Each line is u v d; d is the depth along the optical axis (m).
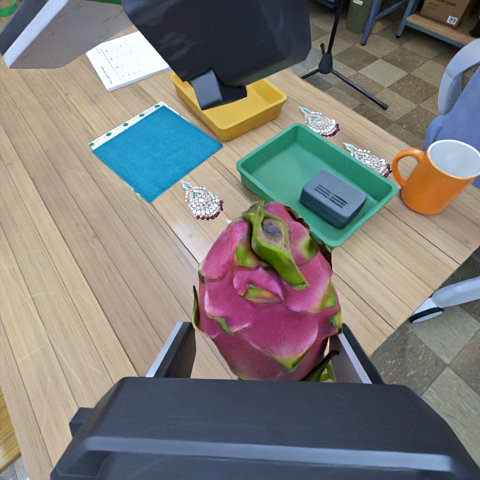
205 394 0.090
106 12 0.081
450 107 1.079
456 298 0.974
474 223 0.493
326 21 2.293
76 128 0.667
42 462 0.359
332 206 0.474
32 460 0.361
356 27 2.154
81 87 0.745
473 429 0.958
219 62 0.060
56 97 0.729
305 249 0.113
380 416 0.079
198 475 0.070
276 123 0.641
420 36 2.121
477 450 0.931
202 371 0.401
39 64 0.098
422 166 0.459
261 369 0.137
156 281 0.470
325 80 1.921
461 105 0.946
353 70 1.960
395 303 0.433
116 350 0.420
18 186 0.587
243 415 0.082
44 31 0.078
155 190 0.561
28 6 0.076
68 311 0.453
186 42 0.057
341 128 0.623
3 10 0.949
